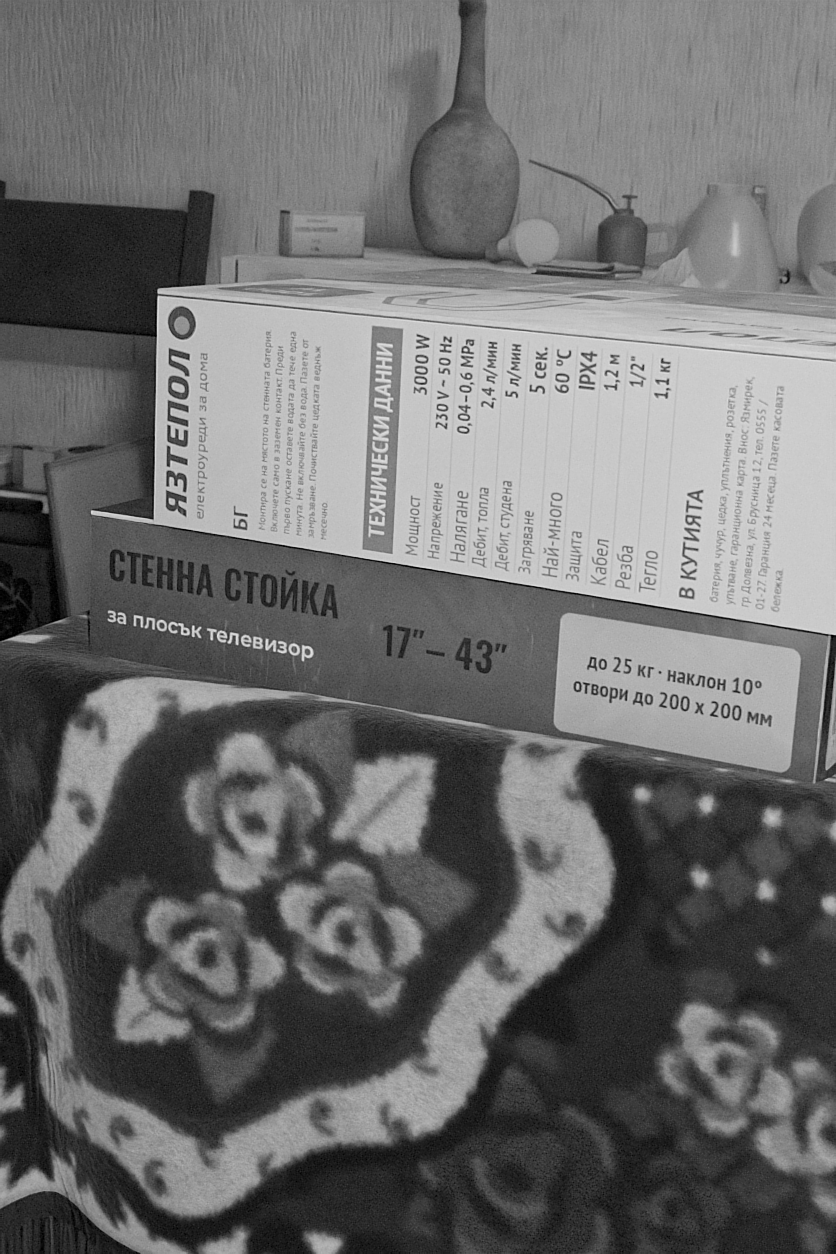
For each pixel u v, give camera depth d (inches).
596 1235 26.24
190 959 27.84
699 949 24.85
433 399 25.76
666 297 30.57
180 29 110.47
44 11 113.19
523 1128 26.35
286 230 96.24
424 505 26.12
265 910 27.26
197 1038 28.00
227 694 27.28
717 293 31.97
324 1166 27.75
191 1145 28.30
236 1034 27.88
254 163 110.56
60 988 29.02
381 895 26.43
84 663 28.53
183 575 28.61
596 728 26.06
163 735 27.21
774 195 100.87
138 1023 28.19
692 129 101.65
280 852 26.90
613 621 25.66
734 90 100.50
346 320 26.16
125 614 29.22
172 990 27.97
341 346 26.27
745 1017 24.80
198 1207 28.51
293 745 26.50
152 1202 28.89
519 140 104.96
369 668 27.48
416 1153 27.13
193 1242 28.74
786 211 100.83
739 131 100.83
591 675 25.95
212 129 111.03
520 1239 26.71
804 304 30.54
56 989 29.14
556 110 103.93
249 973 27.64
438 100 106.07
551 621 26.07
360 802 26.21
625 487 24.70
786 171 100.42
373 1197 27.57
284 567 27.80
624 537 24.83
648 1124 25.62
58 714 27.84
